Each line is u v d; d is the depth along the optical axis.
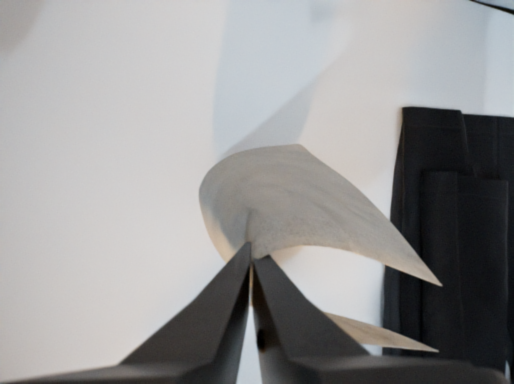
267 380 0.088
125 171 0.335
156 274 0.329
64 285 0.325
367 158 0.346
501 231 0.325
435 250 0.319
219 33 0.348
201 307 0.081
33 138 0.333
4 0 0.341
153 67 0.343
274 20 0.351
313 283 0.335
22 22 0.341
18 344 0.320
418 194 0.331
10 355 0.319
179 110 0.341
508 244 0.340
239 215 0.156
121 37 0.344
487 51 0.359
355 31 0.354
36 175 0.331
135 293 0.327
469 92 0.355
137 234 0.331
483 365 0.324
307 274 0.335
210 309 0.081
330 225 0.142
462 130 0.333
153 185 0.335
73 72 0.339
